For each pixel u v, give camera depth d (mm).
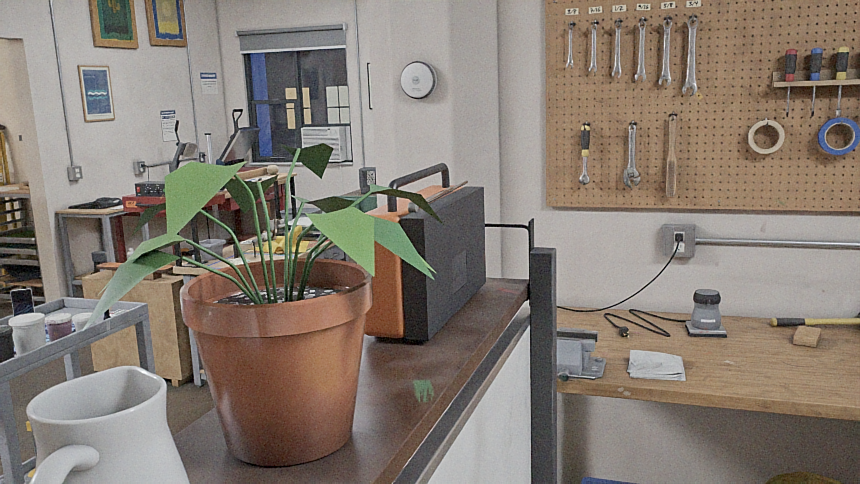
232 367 467
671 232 2508
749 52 2338
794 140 2349
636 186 2531
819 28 2264
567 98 2544
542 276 901
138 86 6687
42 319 2719
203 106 7592
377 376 640
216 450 517
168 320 4379
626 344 2303
